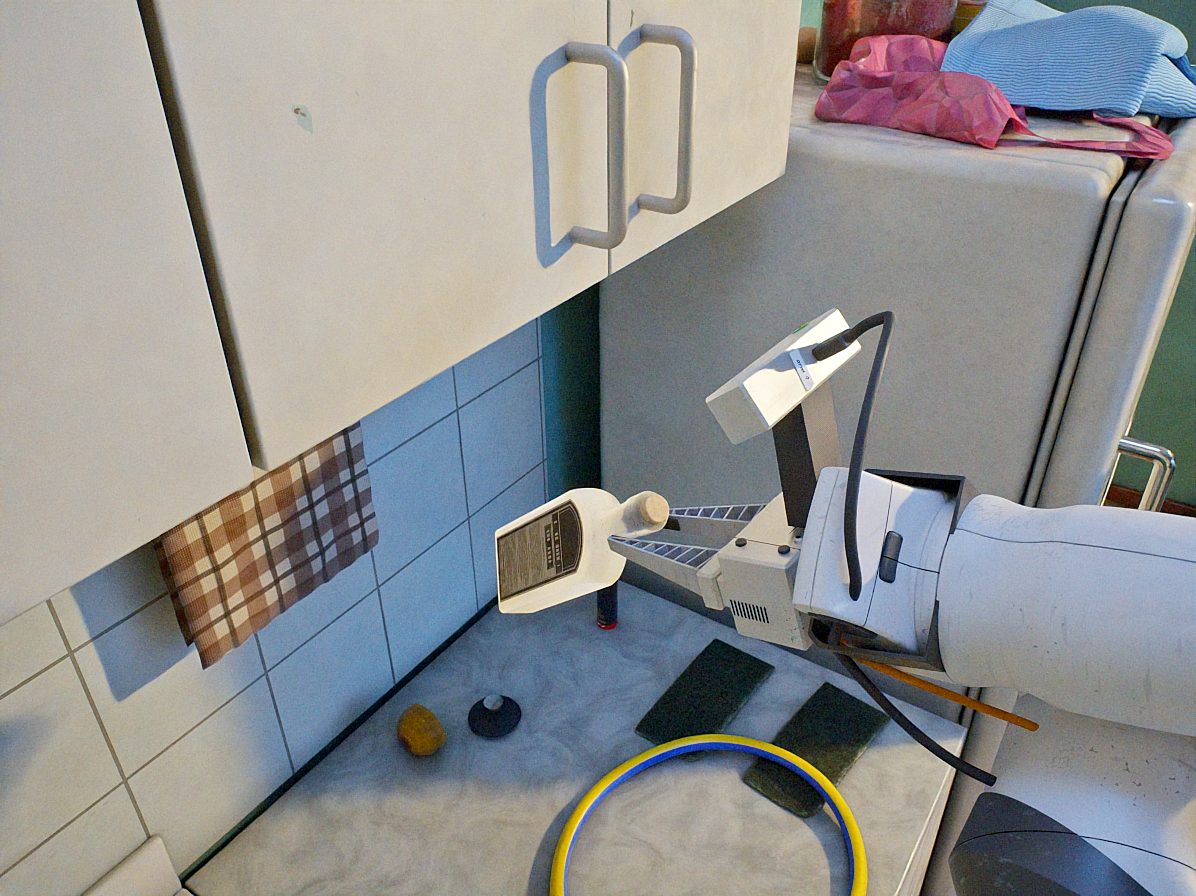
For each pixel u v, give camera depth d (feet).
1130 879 1.175
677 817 3.080
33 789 2.380
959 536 1.310
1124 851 1.198
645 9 1.945
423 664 3.712
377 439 3.082
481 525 3.747
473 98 1.592
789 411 1.365
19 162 1.023
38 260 1.070
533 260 1.872
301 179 1.343
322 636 3.137
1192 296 8.168
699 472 3.700
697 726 3.368
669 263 3.334
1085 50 2.999
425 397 3.224
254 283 1.327
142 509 1.281
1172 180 2.480
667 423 3.679
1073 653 1.181
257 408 1.397
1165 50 2.935
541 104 1.750
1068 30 3.059
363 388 1.573
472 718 3.404
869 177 2.795
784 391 1.366
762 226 3.064
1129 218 2.475
